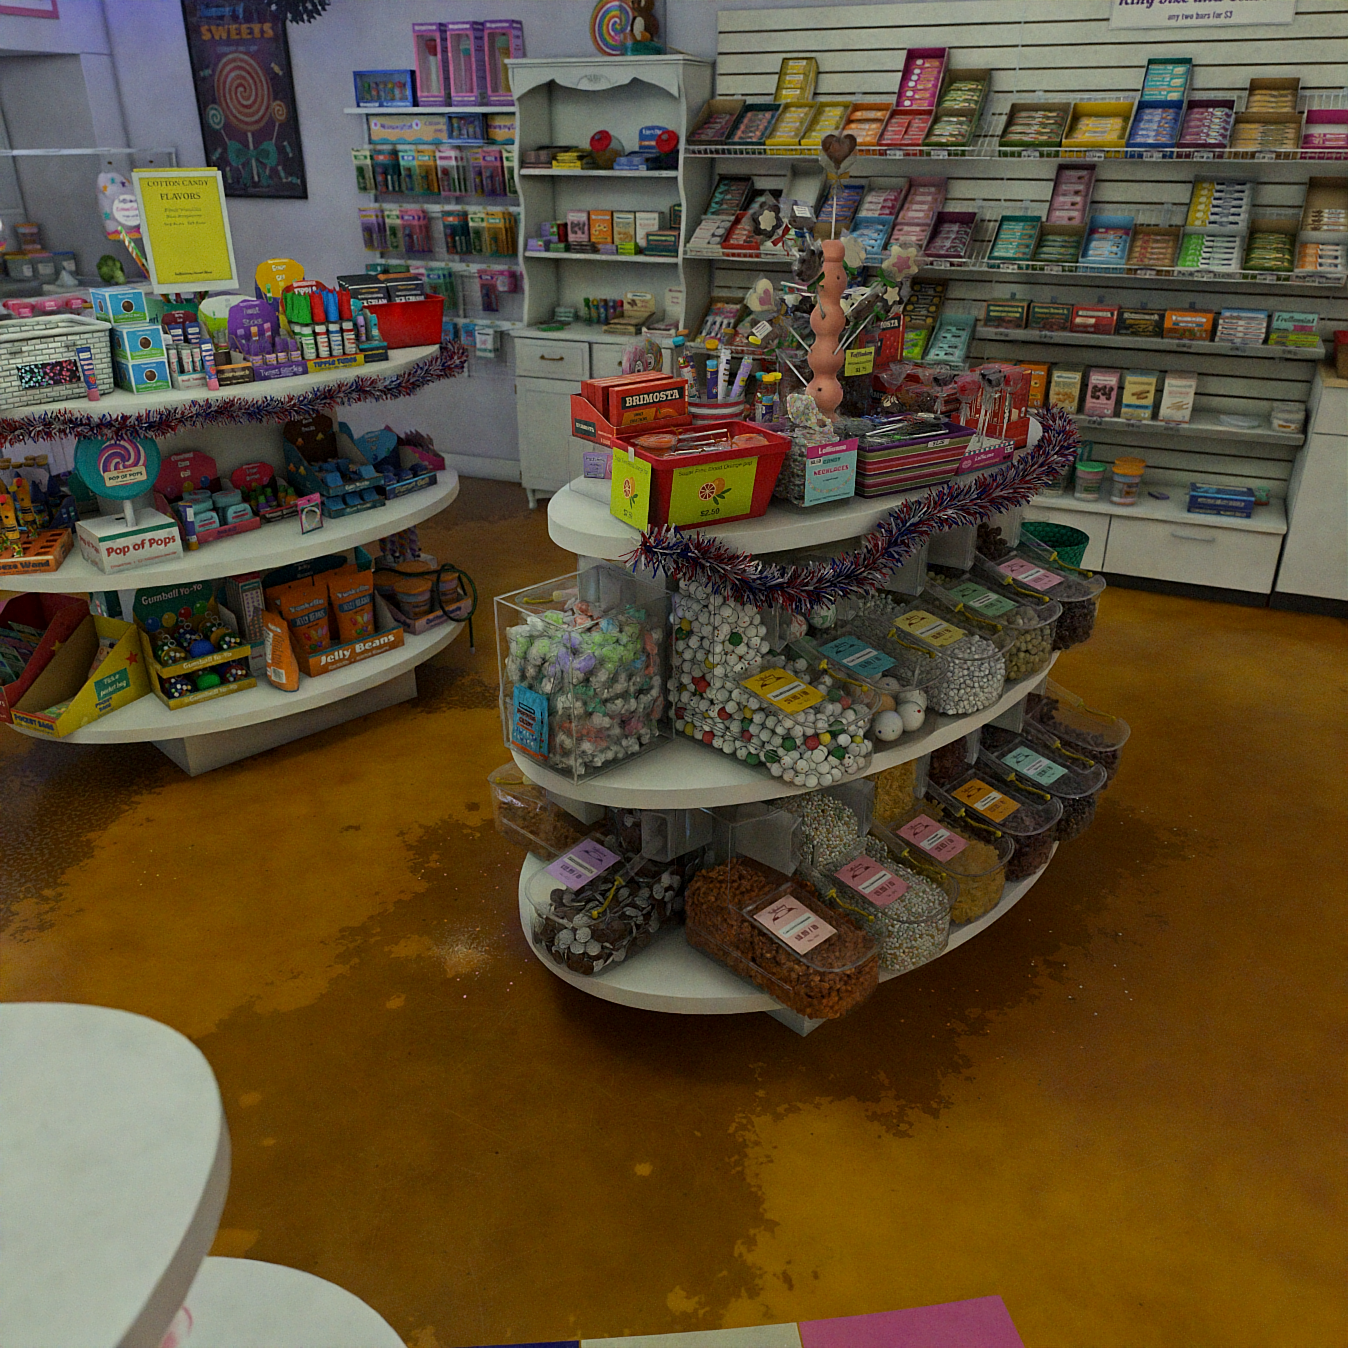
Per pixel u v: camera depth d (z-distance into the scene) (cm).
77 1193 70.4
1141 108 410.0
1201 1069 224.0
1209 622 428.5
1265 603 441.5
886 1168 202.6
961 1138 208.6
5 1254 66.5
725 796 195.2
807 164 473.8
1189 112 399.8
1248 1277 183.4
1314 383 428.3
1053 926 264.4
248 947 257.3
